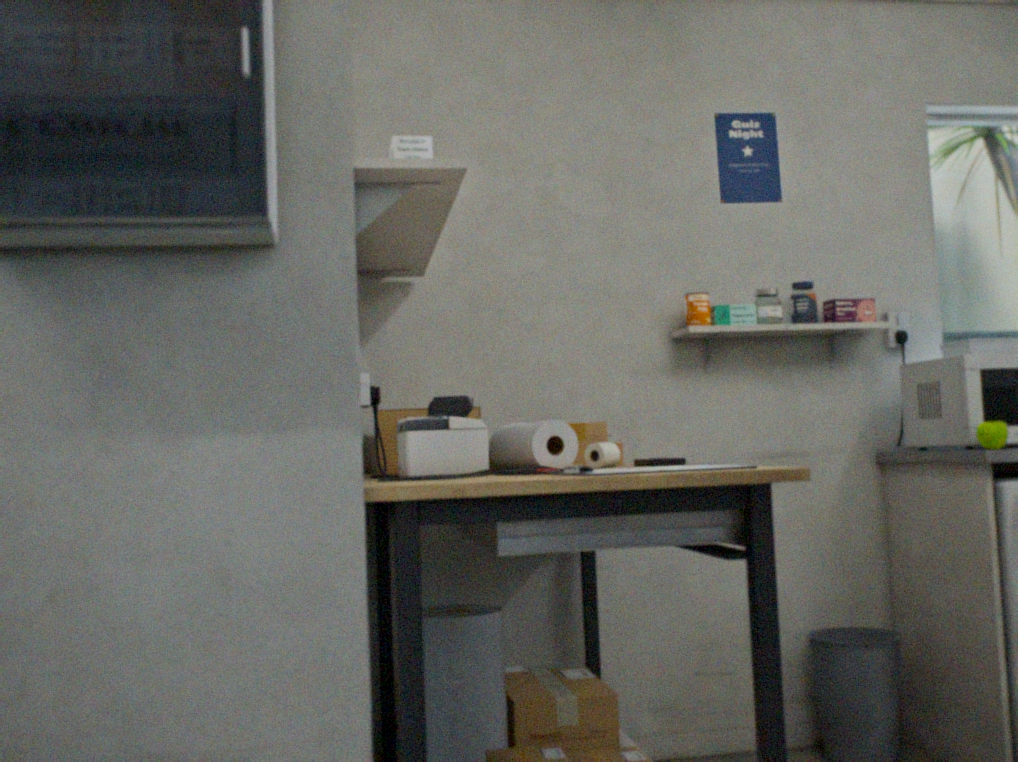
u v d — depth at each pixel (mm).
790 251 3405
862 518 3374
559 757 2128
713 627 3272
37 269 1401
